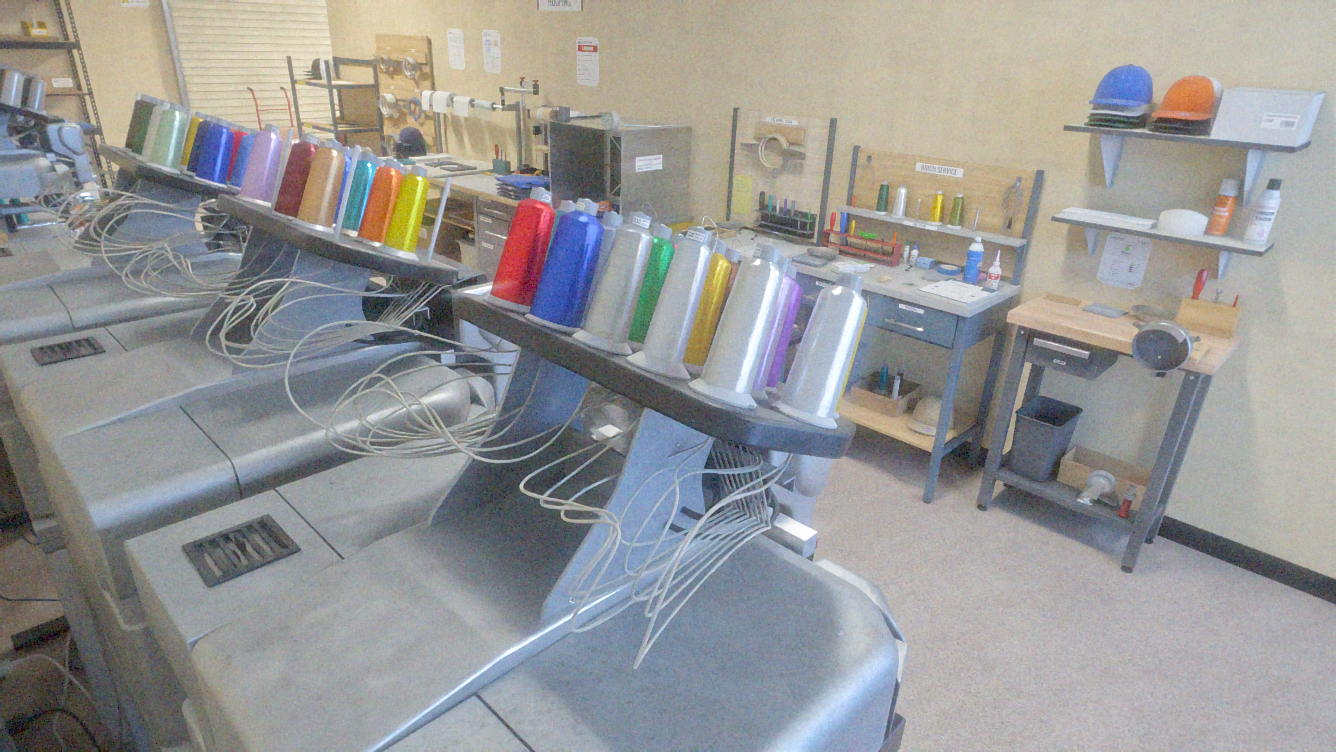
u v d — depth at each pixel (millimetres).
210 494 1023
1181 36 2700
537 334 828
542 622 745
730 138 4203
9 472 3357
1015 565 2985
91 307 1579
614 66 4670
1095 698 2386
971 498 3417
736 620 788
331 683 686
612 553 603
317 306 1304
